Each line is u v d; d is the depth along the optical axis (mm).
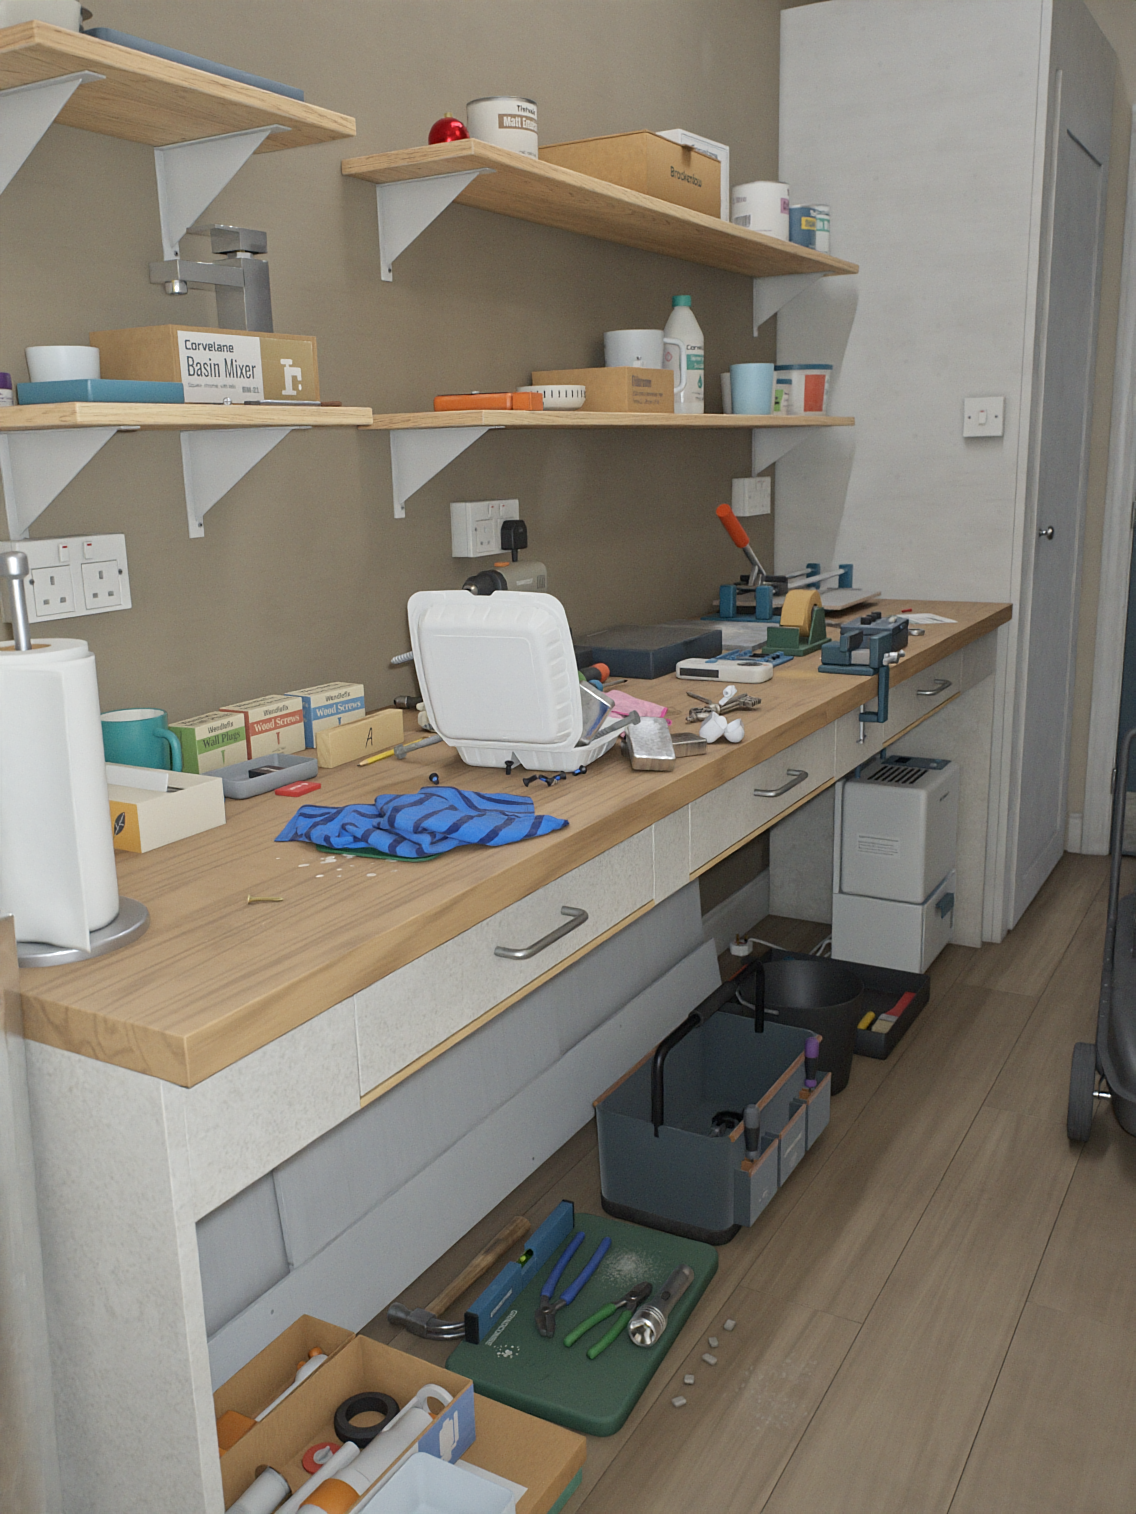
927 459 3108
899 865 2977
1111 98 3476
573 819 1375
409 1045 1164
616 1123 2105
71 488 1481
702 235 2425
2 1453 952
